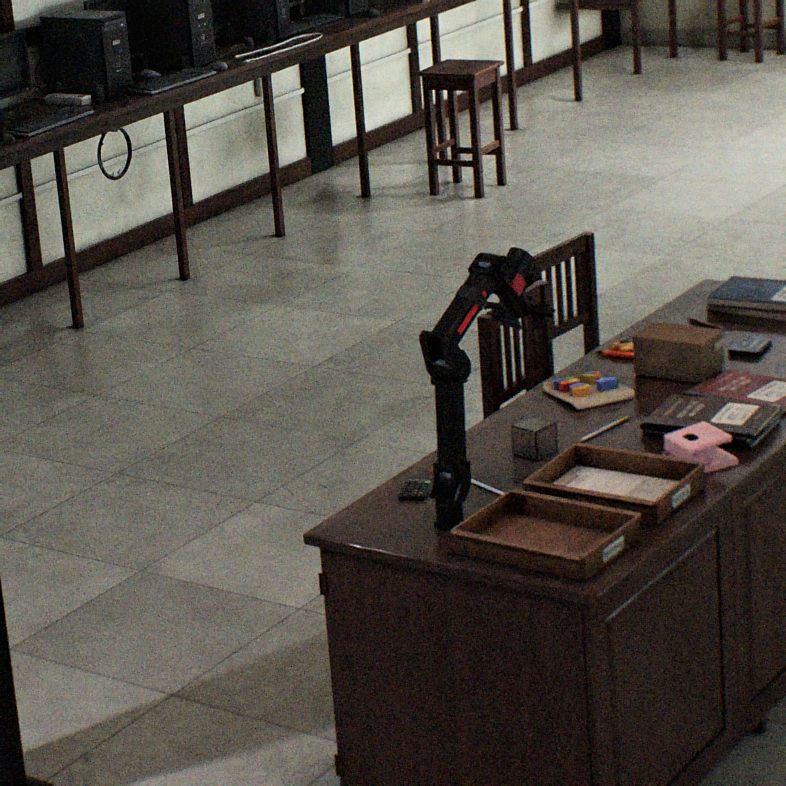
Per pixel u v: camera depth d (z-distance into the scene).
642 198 10.269
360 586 4.912
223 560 6.703
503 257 4.890
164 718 5.750
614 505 4.851
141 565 6.730
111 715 5.796
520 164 11.143
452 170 10.902
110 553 6.844
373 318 8.903
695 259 9.239
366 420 7.763
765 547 5.217
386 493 5.134
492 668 4.735
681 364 5.646
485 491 5.085
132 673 6.023
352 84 11.631
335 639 5.002
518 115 12.236
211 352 8.690
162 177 10.440
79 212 9.990
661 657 4.819
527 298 5.015
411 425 7.668
